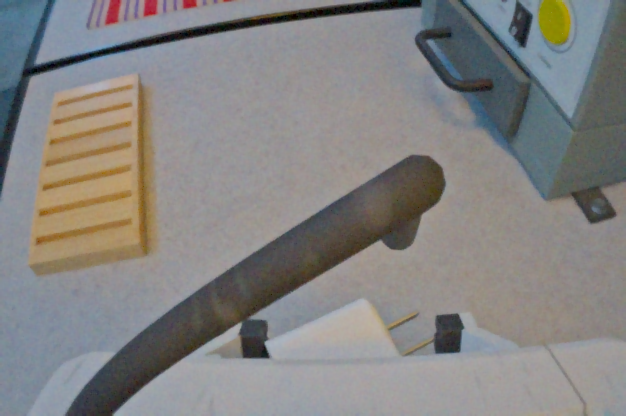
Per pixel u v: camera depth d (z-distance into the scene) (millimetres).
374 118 394
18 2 2288
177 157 370
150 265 311
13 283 300
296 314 289
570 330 275
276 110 401
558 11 263
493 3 339
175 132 388
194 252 317
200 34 495
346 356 194
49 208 324
